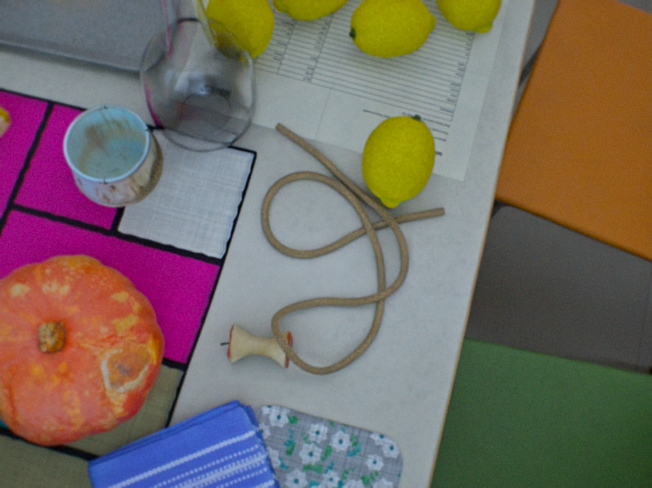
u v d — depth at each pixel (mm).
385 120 829
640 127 1220
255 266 847
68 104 899
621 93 1237
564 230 1657
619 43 1265
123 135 856
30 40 914
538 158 1199
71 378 707
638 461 1065
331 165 876
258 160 885
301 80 916
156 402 800
